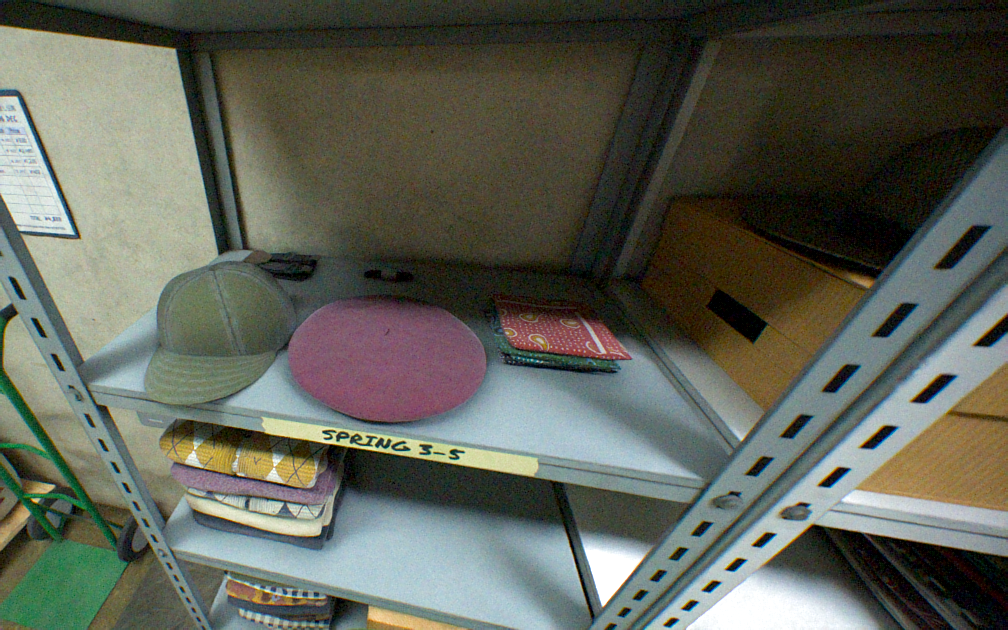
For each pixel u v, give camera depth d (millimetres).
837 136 532
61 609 1328
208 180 720
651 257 667
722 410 407
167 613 1258
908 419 264
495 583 607
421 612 588
